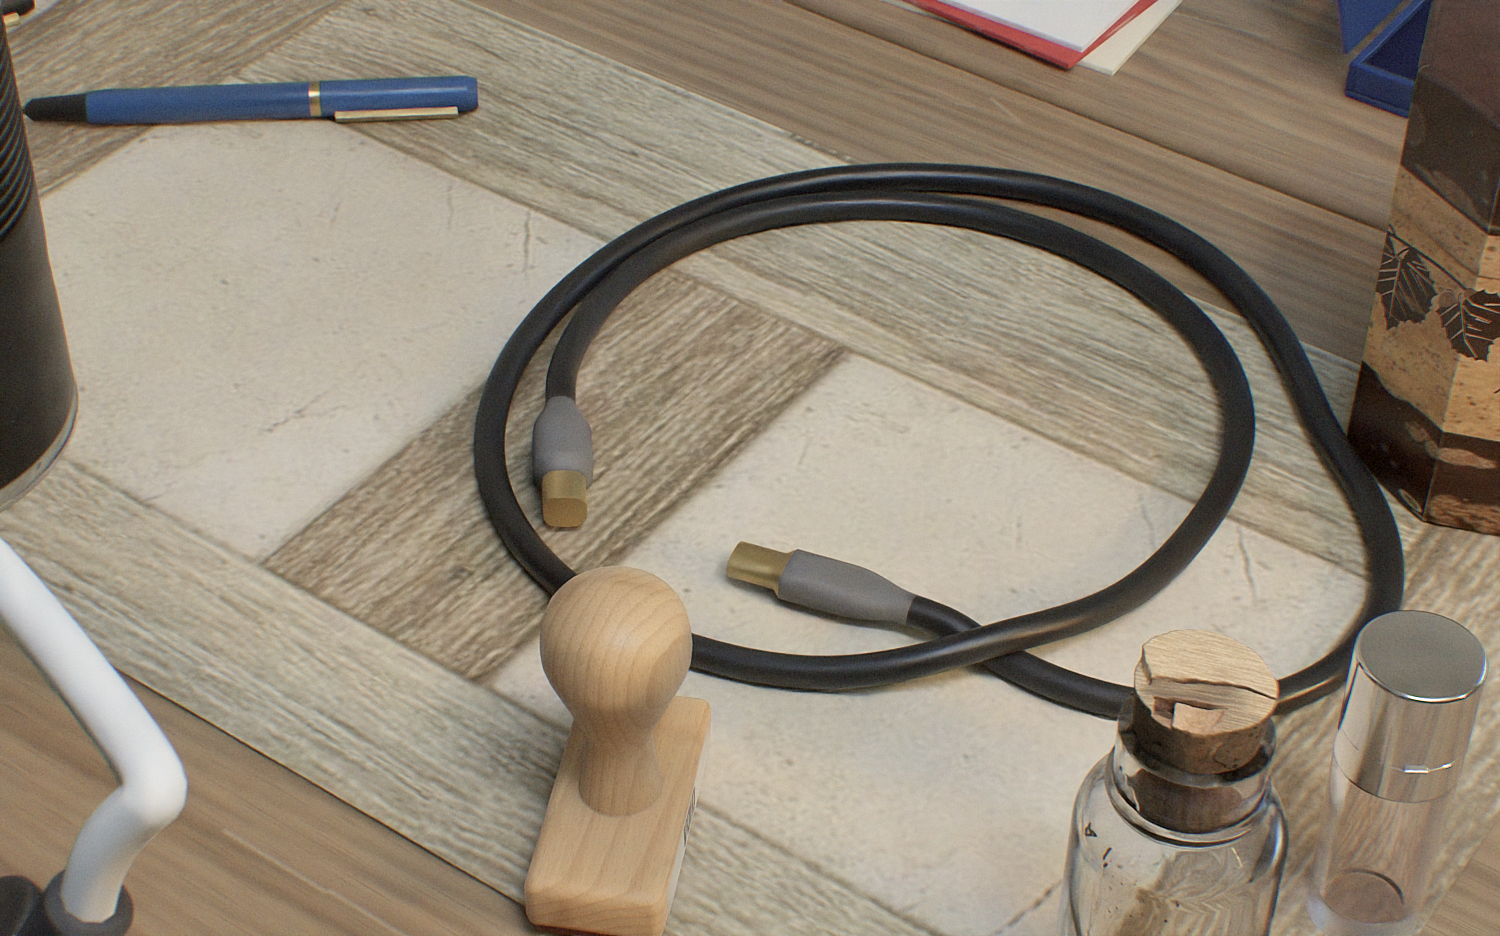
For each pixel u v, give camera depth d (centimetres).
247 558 69.0
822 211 79.0
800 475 71.4
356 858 62.0
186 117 82.5
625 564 68.9
